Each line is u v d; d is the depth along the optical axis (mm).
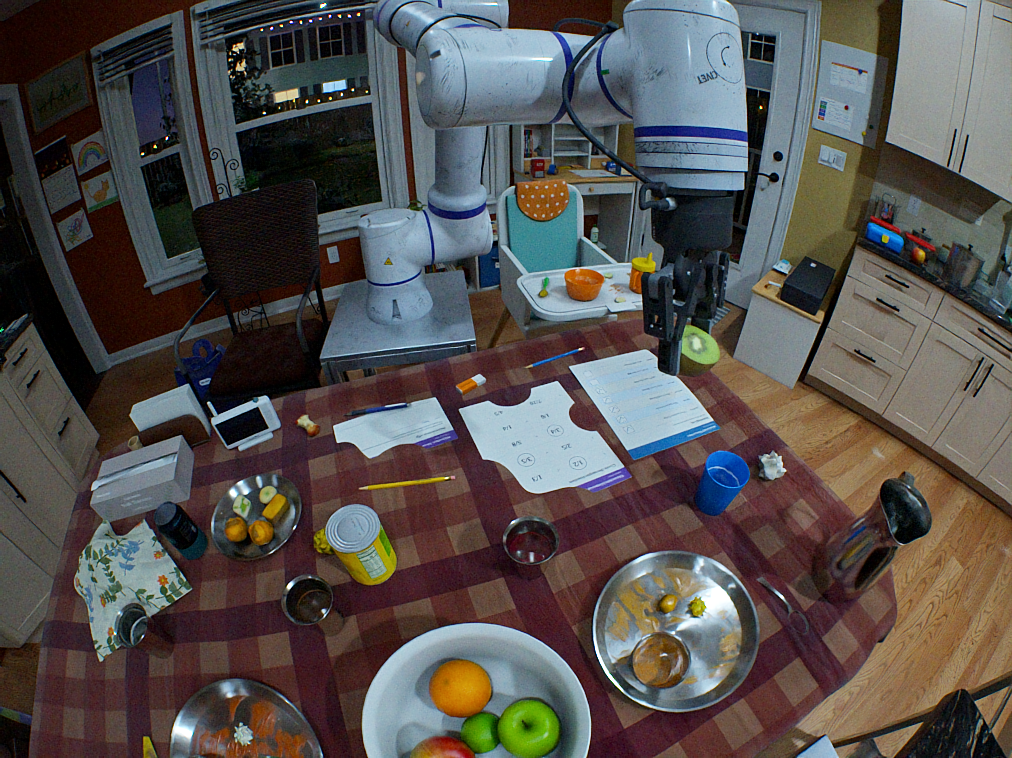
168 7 1182
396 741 356
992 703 554
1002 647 694
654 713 402
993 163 860
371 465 721
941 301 1221
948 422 1357
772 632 458
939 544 1168
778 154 1957
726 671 430
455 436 778
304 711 393
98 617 410
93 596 422
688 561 557
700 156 271
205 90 1629
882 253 1360
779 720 358
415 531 623
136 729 299
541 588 551
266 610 498
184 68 1476
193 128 1732
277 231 1501
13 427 841
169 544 557
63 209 1532
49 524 932
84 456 1399
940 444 1418
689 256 335
